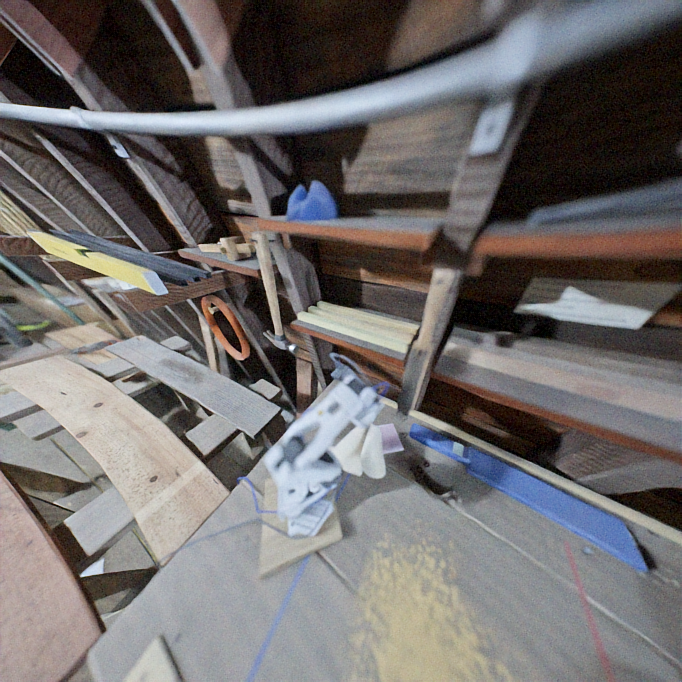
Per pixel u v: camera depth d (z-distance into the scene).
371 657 0.337
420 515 0.450
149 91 0.571
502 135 0.240
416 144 0.373
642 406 0.355
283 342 0.623
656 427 0.339
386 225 0.344
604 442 0.499
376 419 0.630
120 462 0.668
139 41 0.529
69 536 0.571
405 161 0.392
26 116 0.624
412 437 0.573
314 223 0.365
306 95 0.431
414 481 0.500
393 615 0.360
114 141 0.551
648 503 0.658
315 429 0.604
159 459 0.667
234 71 0.355
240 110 0.369
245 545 0.419
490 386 0.394
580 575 0.409
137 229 0.882
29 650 0.450
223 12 0.328
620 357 0.403
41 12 0.470
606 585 0.405
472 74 0.208
